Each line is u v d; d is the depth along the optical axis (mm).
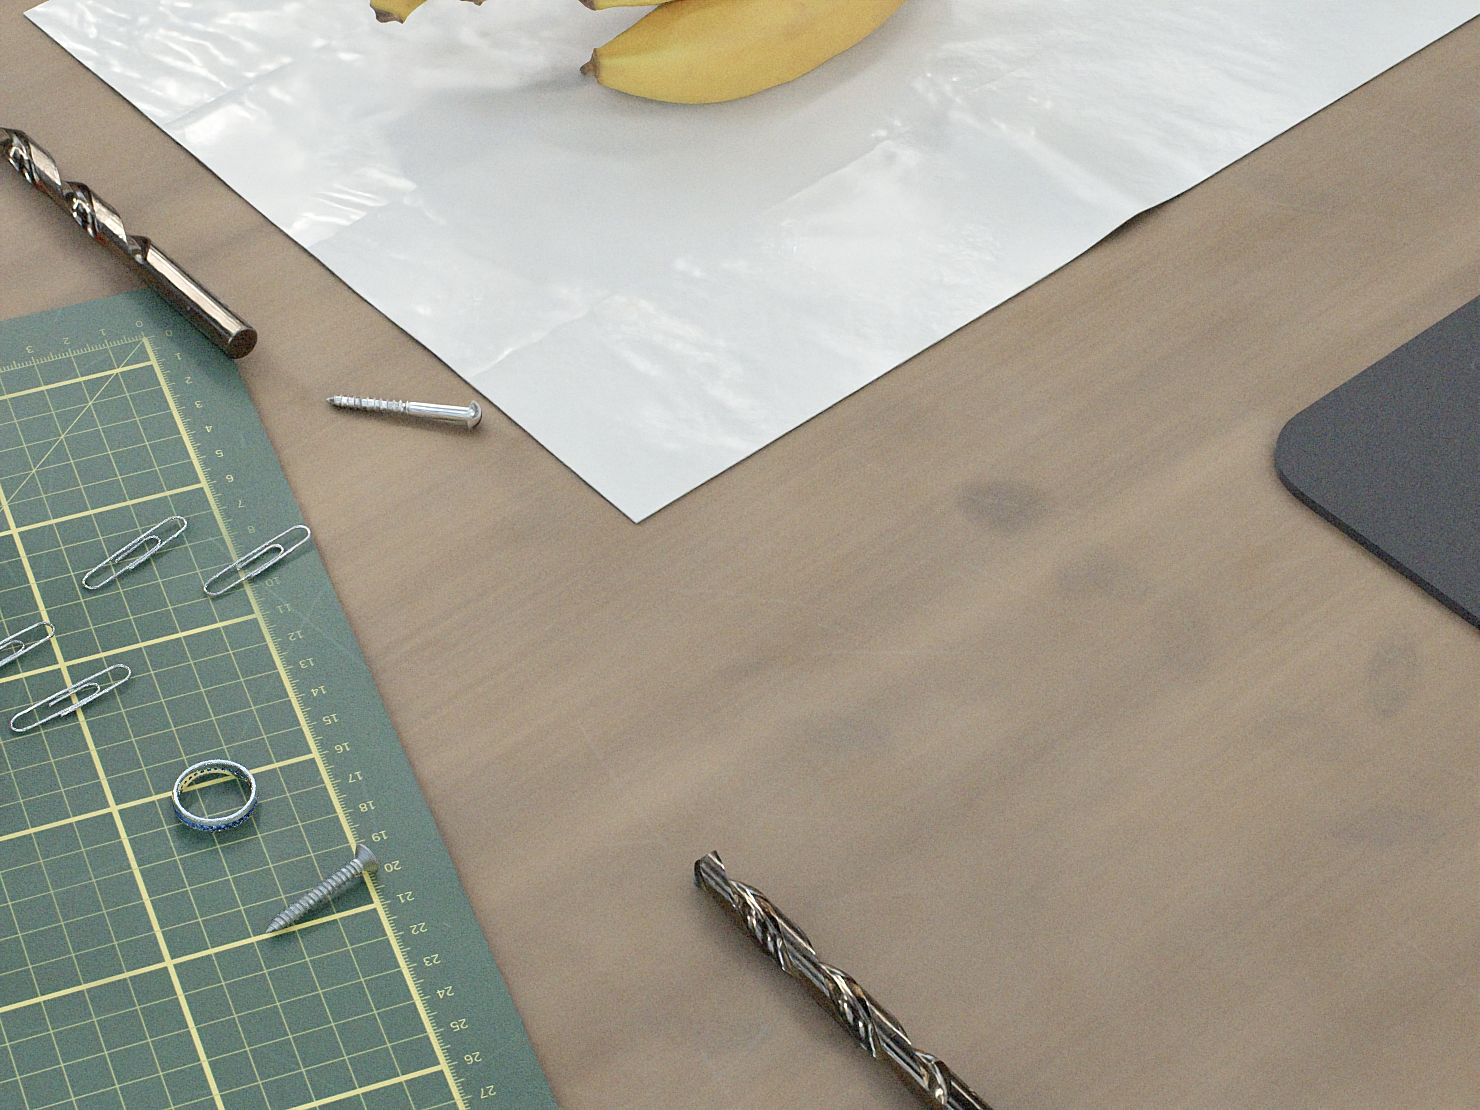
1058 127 1102
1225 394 1027
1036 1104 861
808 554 982
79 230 1067
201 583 967
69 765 923
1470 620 968
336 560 978
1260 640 963
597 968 886
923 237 1070
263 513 985
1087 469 1006
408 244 1064
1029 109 1108
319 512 990
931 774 930
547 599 969
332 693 941
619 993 881
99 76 1114
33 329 1033
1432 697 950
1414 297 1056
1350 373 1034
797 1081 864
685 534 986
